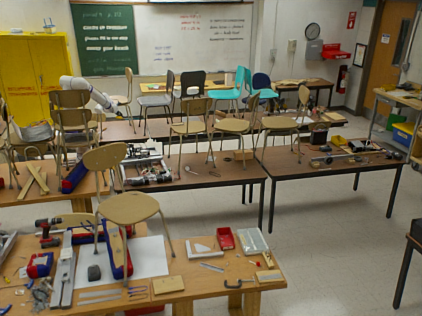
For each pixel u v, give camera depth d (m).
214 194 5.144
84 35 6.929
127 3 6.868
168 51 7.364
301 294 3.554
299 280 3.711
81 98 3.484
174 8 7.083
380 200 5.054
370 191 5.260
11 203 3.547
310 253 4.069
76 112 3.429
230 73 7.840
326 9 7.464
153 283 2.588
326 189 5.294
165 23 7.150
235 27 7.475
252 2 7.354
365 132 7.244
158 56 7.359
